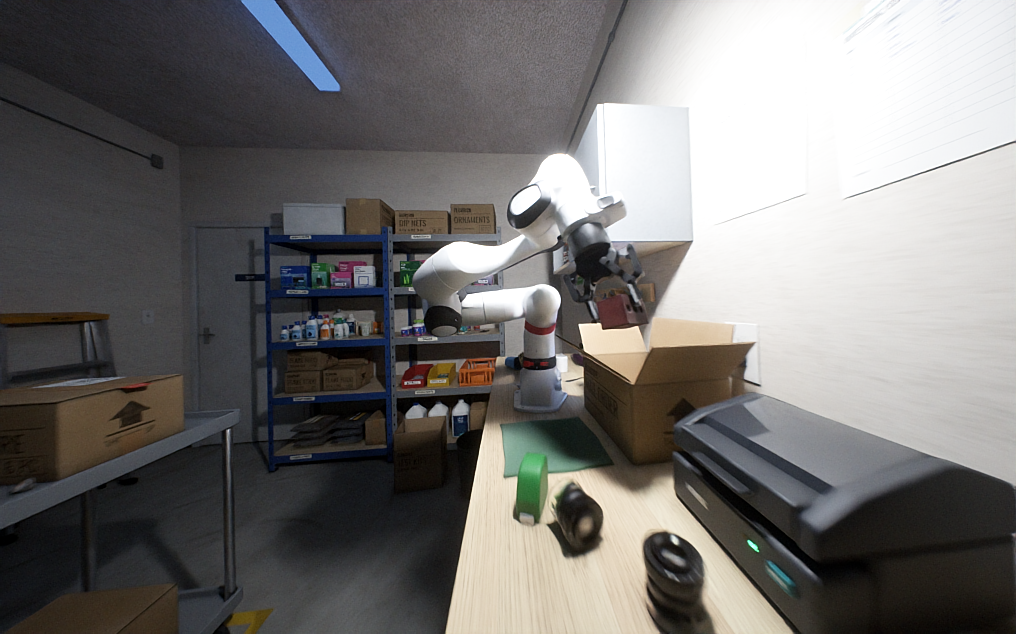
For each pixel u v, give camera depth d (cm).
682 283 83.3
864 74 40.1
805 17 47.8
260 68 164.7
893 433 38.3
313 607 107.5
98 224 190.8
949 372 33.2
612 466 51.9
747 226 60.4
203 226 239.7
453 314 72.3
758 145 57.0
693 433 39.6
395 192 256.2
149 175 219.0
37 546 139.6
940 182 33.5
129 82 172.1
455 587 30.5
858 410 42.0
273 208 246.1
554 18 140.4
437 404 221.4
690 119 77.8
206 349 240.0
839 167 43.6
